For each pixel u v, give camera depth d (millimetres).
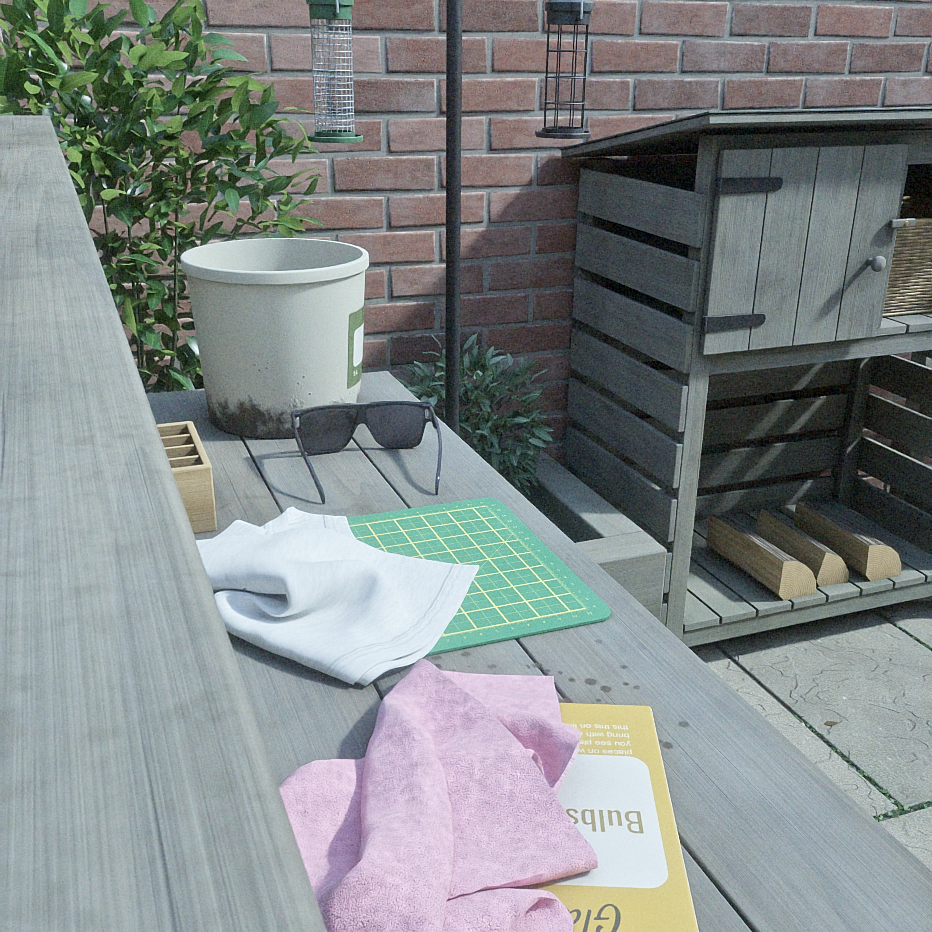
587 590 824
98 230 1976
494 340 2364
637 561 1921
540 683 703
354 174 2114
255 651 741
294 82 2012
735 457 2679
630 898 523
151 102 1567
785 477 2835
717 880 544
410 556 875
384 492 1006
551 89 2204
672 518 2093
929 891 540
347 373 1152
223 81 1965
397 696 651
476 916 491
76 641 149
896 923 520
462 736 611
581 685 706
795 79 2408
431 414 1085
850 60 2446
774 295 1966
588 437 2406
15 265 393
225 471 1050
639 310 2098
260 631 735
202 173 1813
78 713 133
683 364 1972
